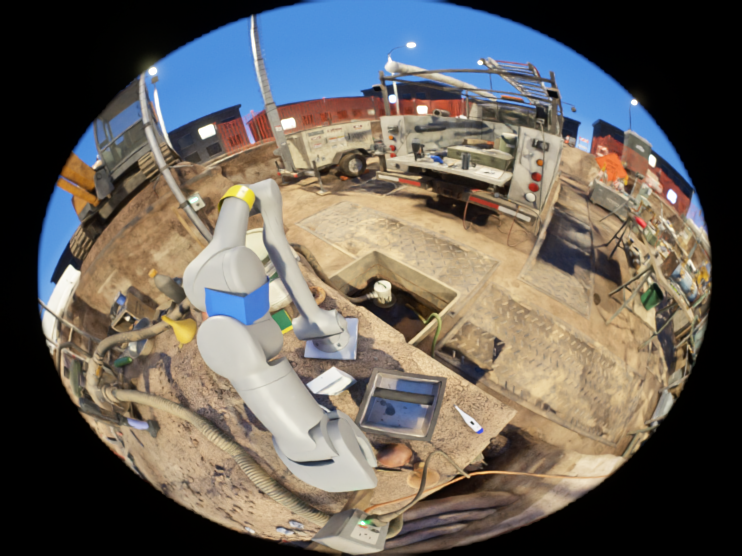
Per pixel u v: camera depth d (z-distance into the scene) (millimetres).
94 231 771
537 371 1010
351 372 485
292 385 151
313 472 107
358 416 321
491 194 1724
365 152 3610
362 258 1457
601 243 1805
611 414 428
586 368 874
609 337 962
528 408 833
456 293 1155
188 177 1325
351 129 3137
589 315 1180
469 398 391
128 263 1139
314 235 2411
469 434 318
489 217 2355
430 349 1299
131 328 1114
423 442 324
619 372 677
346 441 136
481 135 2860
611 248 1706
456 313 1464
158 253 1430
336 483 101
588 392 720
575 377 862
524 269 1677
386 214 2572
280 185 4287
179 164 1195
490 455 604
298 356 528
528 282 1566
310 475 104
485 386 1039
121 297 1001
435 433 338
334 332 452
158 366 396
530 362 1071
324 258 2085
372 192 3153
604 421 423
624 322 979
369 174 3931
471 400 386
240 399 377
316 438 129
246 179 3905
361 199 3002
